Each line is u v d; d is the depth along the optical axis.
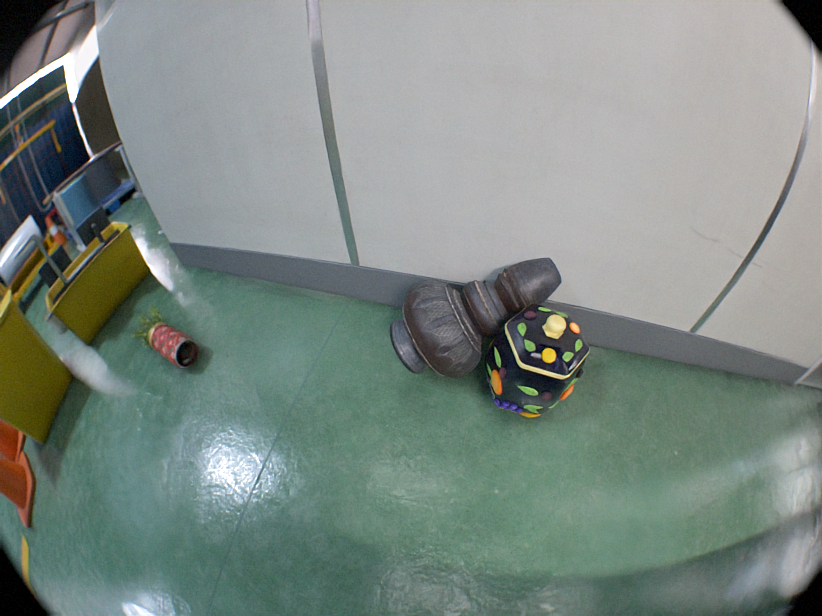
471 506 0.434
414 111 0.380
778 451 0.317
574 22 0.207
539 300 0.493
